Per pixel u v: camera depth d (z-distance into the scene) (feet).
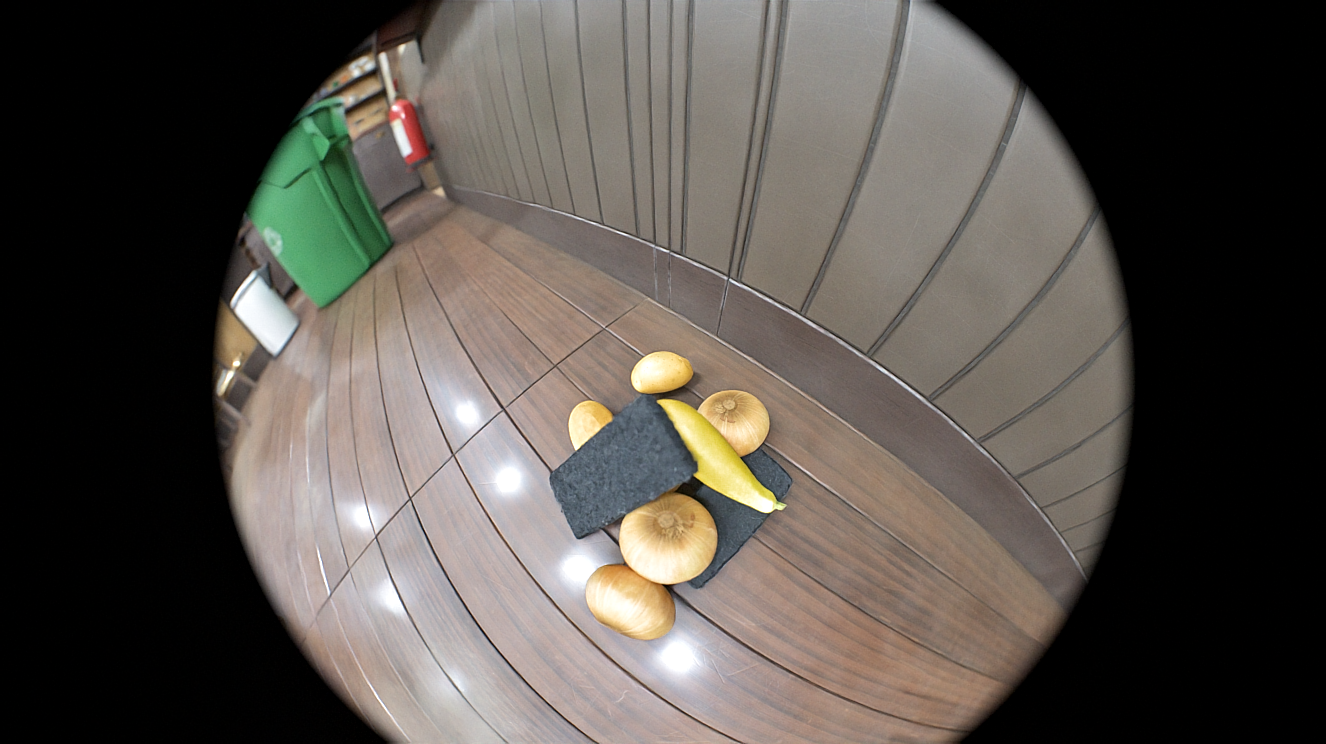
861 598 0.727
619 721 0.491
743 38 0.379
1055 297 0.251
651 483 0.705
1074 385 0.259
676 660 0.650
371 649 0.393
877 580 0.759
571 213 1.561
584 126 0.955
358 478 0.891
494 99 1.083
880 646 0.591
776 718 0.480
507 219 2.358
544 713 0.472
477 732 0.331
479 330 1.505
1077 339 0.219
